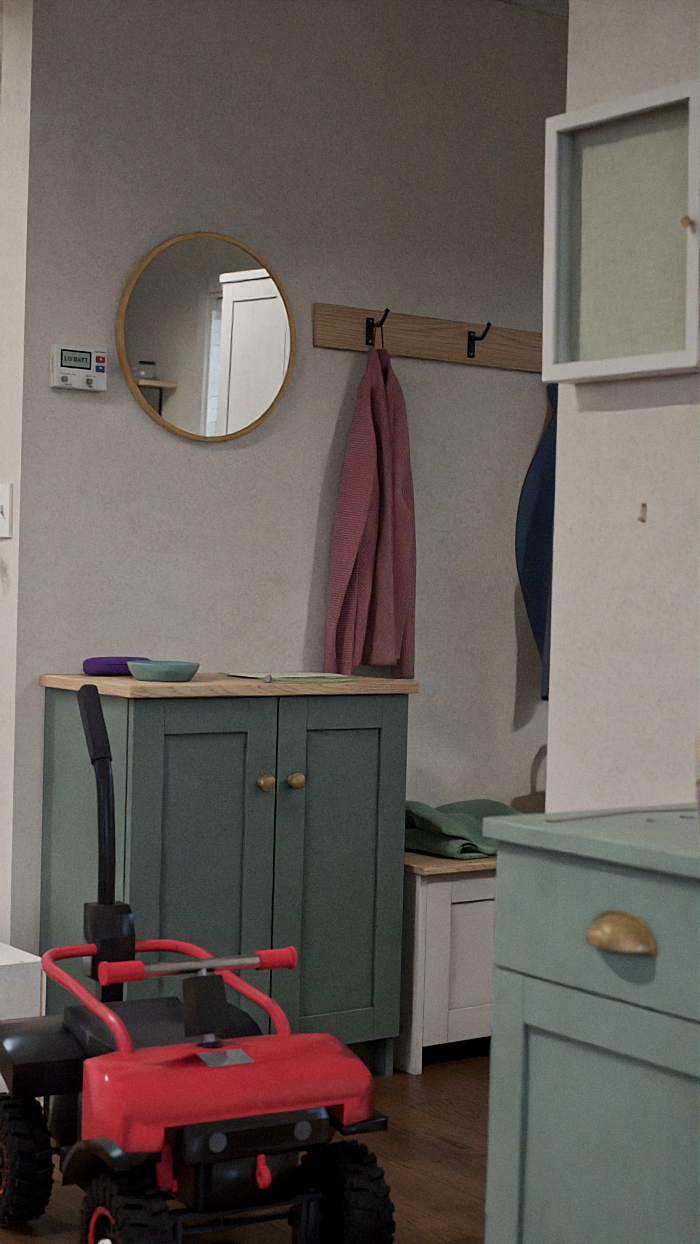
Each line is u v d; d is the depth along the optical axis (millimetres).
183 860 3690
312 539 4311
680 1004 1944
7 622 3907
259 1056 2816
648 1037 1980
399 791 3997
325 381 4317
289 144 4235
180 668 3723
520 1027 2144
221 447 4155
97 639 3985
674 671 2576
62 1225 3050
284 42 4217
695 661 2545
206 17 4092
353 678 4059
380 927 3979
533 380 4699
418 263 4468
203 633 4143
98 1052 2969
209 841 3725
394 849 3995
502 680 4672
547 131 2691
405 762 4004
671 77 2590
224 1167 2681
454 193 4527
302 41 4246
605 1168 2042
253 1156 2702
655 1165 1981
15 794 3883
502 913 2172
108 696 3678
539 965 2119
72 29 3899
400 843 4004
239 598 4197
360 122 4351
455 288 4539
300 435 4281
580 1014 2065
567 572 2752
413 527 4292
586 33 2728
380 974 3984
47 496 3903
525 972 2138
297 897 3848
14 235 3899
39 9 3852
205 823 3717
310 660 4319
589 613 2713
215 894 3737
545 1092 2121
